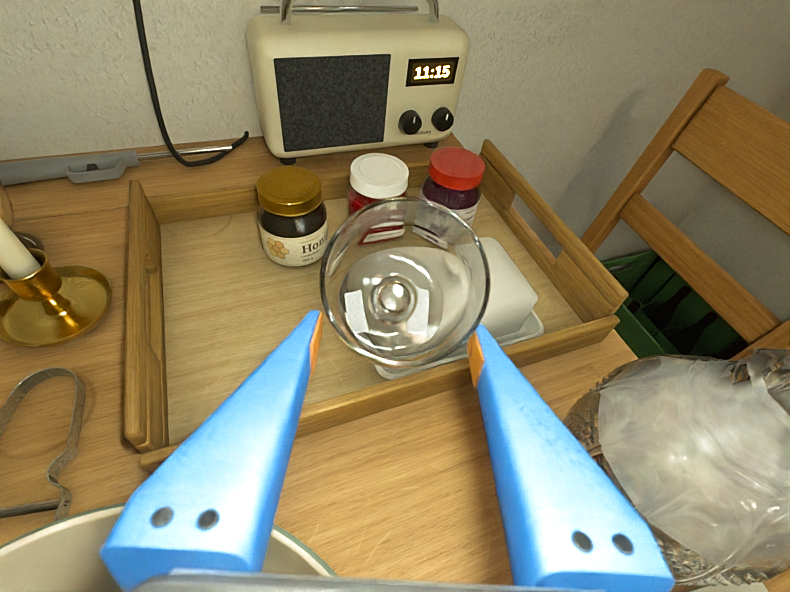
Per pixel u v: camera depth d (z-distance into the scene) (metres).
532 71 0.662
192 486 0.095
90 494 0.280
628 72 0.734
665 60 0.744
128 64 0.465
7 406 0.302
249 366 0.346
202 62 0.489
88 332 0.357
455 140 0.627
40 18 0.411
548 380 0.375
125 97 0.488
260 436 0.110
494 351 0.154
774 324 0.567
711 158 0.614
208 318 0.372
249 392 0.123
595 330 0.376
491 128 0.719
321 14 0.496
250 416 0.115
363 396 0.307
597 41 0.663
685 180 1.077
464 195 0.435
